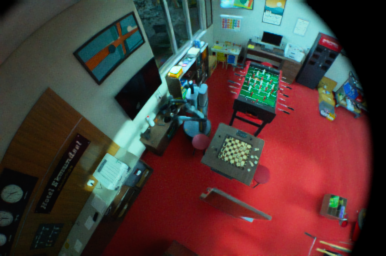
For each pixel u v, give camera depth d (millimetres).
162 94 2532
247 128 2572
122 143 2225
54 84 964
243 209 815
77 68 1066
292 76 2319
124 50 1366
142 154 2919
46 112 1009
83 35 913
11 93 680
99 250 2205
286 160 2085
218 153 1874
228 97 2982
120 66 1470
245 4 1806
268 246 1679
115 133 1984
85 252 1808
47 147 1158
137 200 2705
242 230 1944
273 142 2292
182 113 2787
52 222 1516
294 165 1994
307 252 1344
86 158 1687
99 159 1905
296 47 1864
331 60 1352
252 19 2063
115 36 1164
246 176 1640
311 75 2024
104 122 1713
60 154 1327
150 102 2345
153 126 2586
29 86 783
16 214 1004
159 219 2443
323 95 1987
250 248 1777
